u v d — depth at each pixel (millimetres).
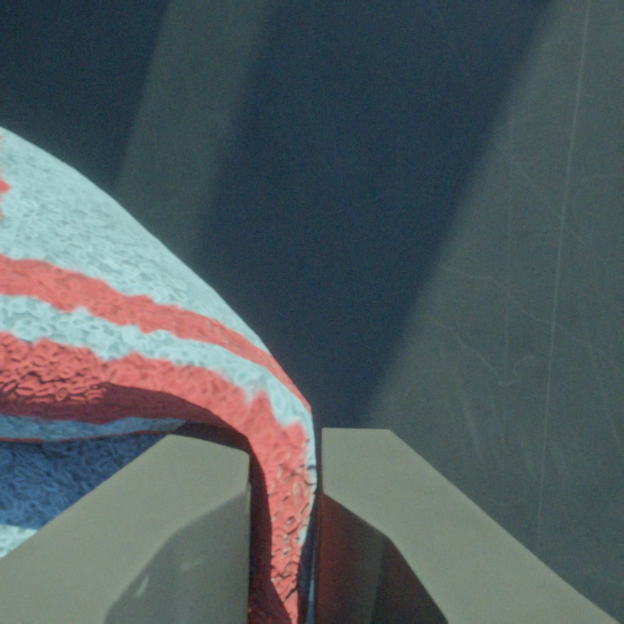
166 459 164
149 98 552
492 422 499
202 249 557
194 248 560
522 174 464
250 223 539
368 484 159
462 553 143
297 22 500
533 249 470
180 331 175
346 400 535
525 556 143
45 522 187
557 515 493
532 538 502
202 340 175
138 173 566
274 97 515
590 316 464
